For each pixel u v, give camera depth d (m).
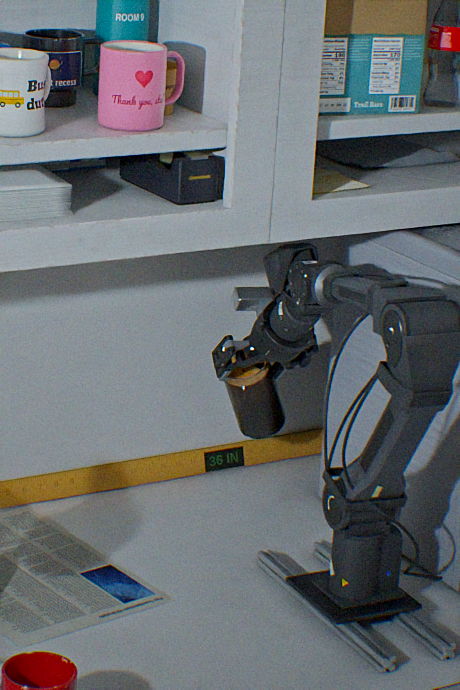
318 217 2.279
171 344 2.603
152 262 2.551
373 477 2.153
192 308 2.603
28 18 2.352
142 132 2.164
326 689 2.075
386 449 2.115
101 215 2.159
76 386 2.547
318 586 2.266
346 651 2.165
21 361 2.495
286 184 2.243
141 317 2.567
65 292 2.498
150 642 2.170
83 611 2.239
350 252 2.467
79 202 2.214
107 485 2.600
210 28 2.250
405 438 2.101
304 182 2.255
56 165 2.353
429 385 2.046
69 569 2.351
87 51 2.405
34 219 2.129
